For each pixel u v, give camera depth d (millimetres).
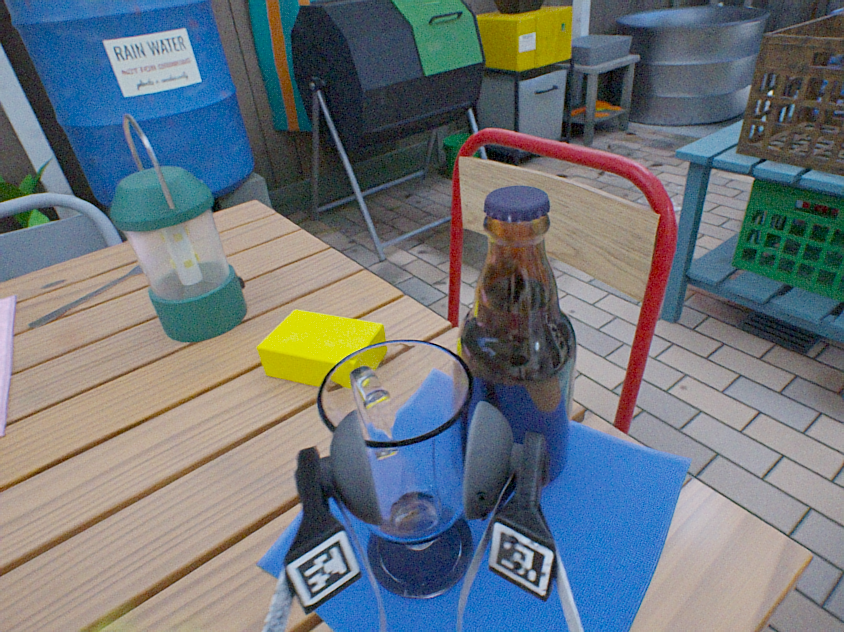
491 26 2701
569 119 3052
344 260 694
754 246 1556
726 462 1275
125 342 583
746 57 3155
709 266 1640
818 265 1445
